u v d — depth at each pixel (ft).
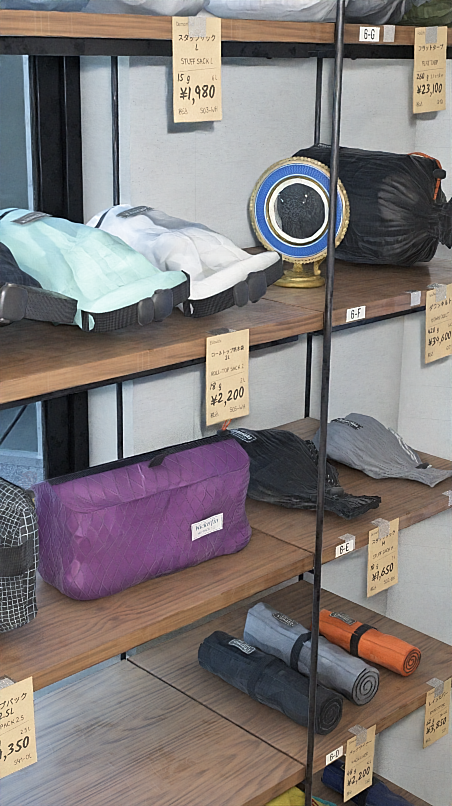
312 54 4.861
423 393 6.258
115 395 4.991
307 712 4.472
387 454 4.839
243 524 4.033
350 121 5.491
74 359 3.156
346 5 3.851
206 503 3.860
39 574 3.852
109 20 2.915
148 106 4.605
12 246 3.484
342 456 4.798
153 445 5.053
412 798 5.531
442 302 4.243
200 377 5.164
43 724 4.545
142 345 3.317
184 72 3.122
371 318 4.084
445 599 6.580
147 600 3.680
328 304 3.747
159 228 3.797
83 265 3.421
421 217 4.388
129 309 3.264
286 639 4.950
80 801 4.082
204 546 3.916
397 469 4.776
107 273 3.443
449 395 6.227
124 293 3.319
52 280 3.352
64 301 3.140
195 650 5.123
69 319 3.178
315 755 4.370
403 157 4.435
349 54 3.687
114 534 3.635
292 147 5.249
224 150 4.953
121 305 3.287
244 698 4.748
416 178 4.402
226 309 3.796
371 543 4.272
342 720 4.602
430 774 6.936
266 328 3.596
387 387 6.195
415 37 3.786
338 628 5.117
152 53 3.125
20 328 3.498
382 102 5.627
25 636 3.444
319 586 4.056
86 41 2.965
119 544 3.674
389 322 6.075
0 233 3.520
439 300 4.227
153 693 4.776
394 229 4.385
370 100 5.560
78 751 4.373
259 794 4.137
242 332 3.509
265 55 3.426
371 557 4.292
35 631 3.474
